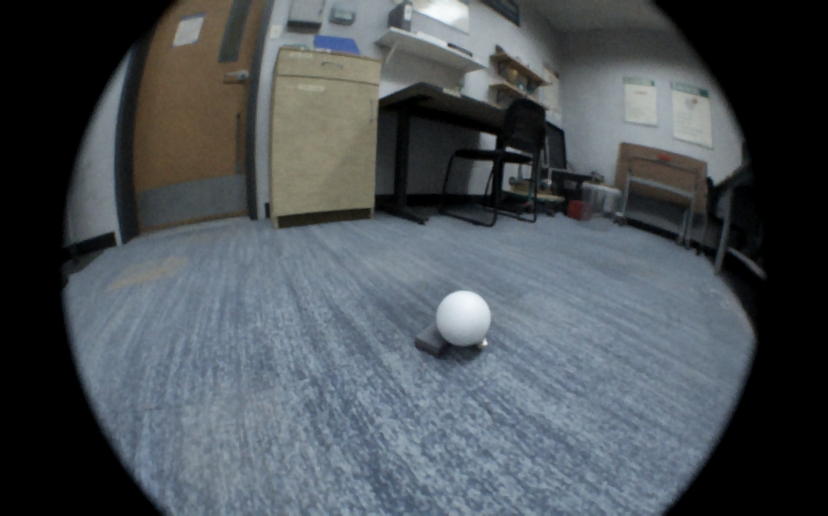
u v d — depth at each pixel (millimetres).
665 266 1019
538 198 2116
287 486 189
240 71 1140
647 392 296
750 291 659
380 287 673
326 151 1186
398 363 410
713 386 232
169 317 421
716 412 172
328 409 307
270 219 1422
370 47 1404
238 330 438
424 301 616
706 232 1570
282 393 319
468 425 296
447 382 374
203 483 148
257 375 341
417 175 2001
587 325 521
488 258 941
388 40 1357
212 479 159
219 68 1044
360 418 300
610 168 2614
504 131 1268
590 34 2094
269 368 361
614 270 899
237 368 344
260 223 1319
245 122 1318
